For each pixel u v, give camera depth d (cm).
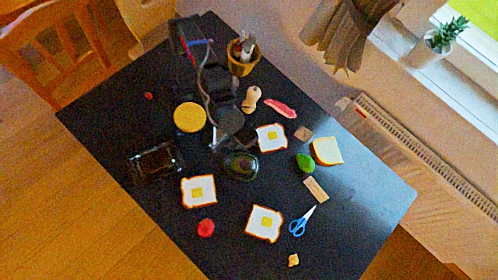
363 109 144.8
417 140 143.3
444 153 141.9
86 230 172.0
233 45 129.1
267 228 111.8
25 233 166.8
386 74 135.9
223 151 122.2
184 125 103.3
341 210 121.1
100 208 177.3
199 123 104.4
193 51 78.4
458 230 153.0
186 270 172.8
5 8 162.7
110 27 221.8
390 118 145.8
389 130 144.8
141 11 148.9
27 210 171.0
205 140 122.7
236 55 127.6
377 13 109.1
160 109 124.4
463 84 125.1
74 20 219.2
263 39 178.9
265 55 187.5
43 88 134.8
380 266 190.7
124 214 178.2
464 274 190.4
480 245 149.2
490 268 171.6
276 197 118.9
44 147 184.6
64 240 168.5
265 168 122.4
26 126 187.3
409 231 183.1
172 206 111.6
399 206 125.6
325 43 141.3
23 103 192.1
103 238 171.9
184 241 108.0
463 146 132.5
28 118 189.2
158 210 110.3
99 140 116.0
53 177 179.3
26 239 165.9
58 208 173.8
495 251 145.0
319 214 119.2
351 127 158.8
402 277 190.4
